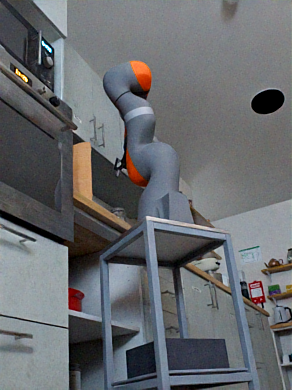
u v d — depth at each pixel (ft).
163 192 5.525
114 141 9.026
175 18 9.617
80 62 8.659
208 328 8.456
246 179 16.733
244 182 16.942
